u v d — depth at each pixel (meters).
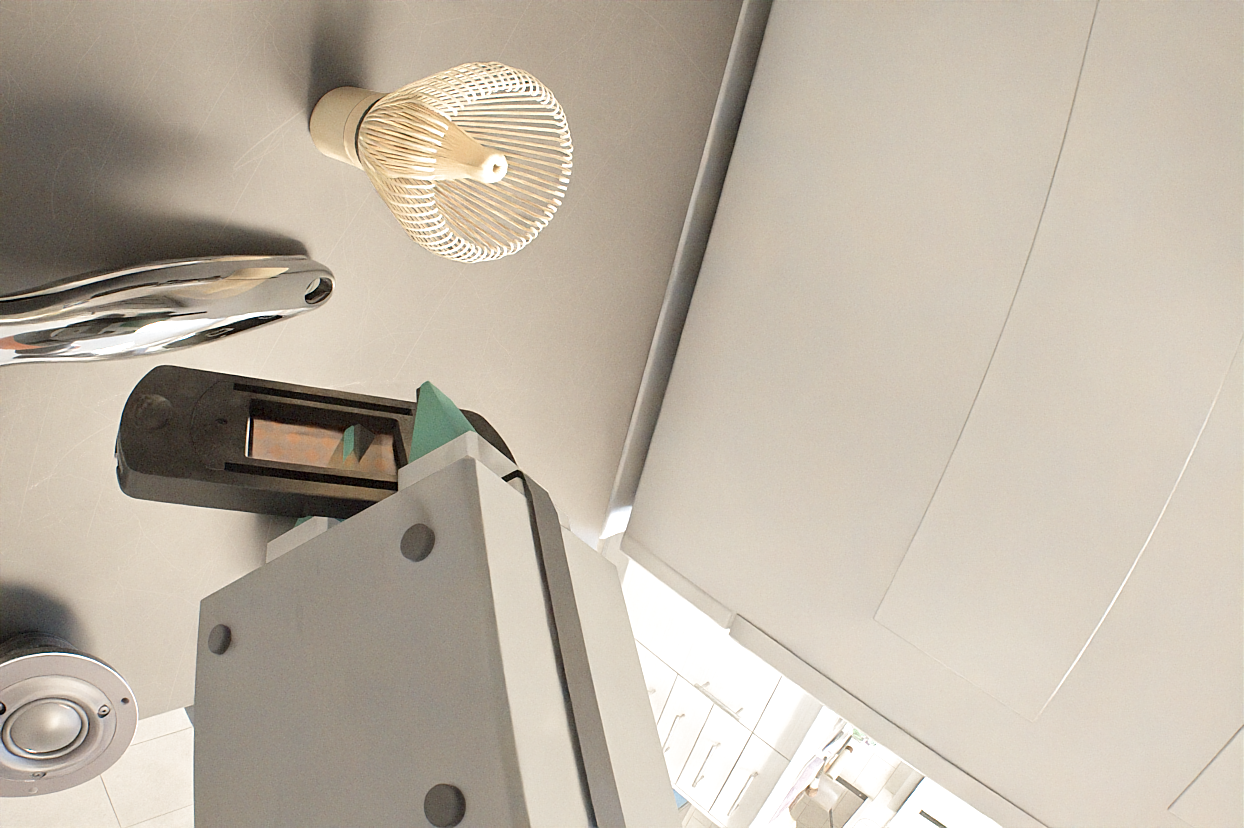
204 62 0.193
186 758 1.396
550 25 0.283
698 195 0.416
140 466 0.124
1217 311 0.230
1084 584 0.288
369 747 0.094
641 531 0.484
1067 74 0.257
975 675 0.332
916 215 0.325
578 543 0.139
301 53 0.216
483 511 0.109
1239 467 0.231
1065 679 0.298
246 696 0.111
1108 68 0.242
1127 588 0.273
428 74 0.256
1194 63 0.216
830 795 2.061
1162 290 0.247
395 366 0.312
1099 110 0.250
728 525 0.433
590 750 0.101
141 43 0.174
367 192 0.263
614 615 0.139
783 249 0.380
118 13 0.164
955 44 0.292
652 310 0.425
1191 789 0.249
